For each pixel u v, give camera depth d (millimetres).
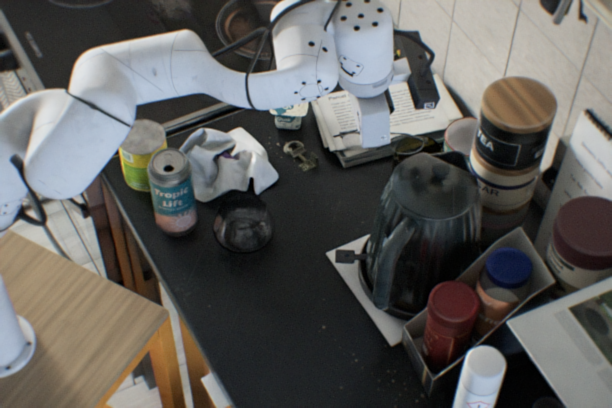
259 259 1815
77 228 2350
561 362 1325
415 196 1585
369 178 1917
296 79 1408
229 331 1734
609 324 1356
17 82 2272
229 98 1443
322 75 1411
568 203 1499
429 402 1662
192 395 2171
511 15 1738
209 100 2003
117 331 1932
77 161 1451
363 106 1545
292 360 1704
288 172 1924
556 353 1332
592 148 1535
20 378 1876
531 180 1710
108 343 1917
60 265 2013
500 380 1463
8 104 3222
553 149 1785
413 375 1689
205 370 1906
